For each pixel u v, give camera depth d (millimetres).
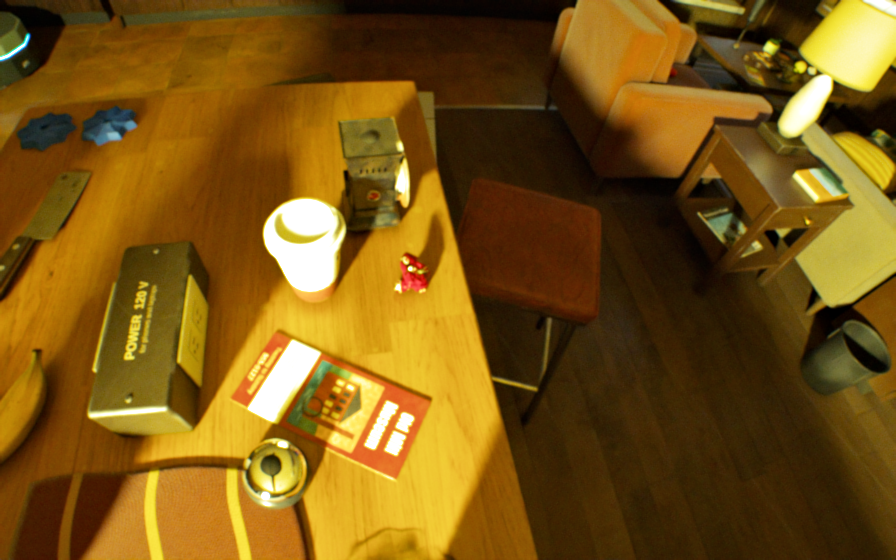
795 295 1985
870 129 3019
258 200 675
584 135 2065
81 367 488
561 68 2190
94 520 398
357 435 494
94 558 379
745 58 2529
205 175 693
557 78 2251
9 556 366
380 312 591
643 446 1472
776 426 1569
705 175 2126
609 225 2065
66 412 455
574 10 2076
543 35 3160
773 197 1443
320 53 2630
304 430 489
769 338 1812
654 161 1976
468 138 2295
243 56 2537
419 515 456
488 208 1093
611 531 1299
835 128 3148
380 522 446
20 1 2369
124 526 400
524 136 2371
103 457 436
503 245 1037
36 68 2224
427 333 583
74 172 660
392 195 625
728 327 1816
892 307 1535
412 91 893
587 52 1934
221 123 771
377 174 588
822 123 2737
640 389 1597
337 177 724
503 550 444
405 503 461
